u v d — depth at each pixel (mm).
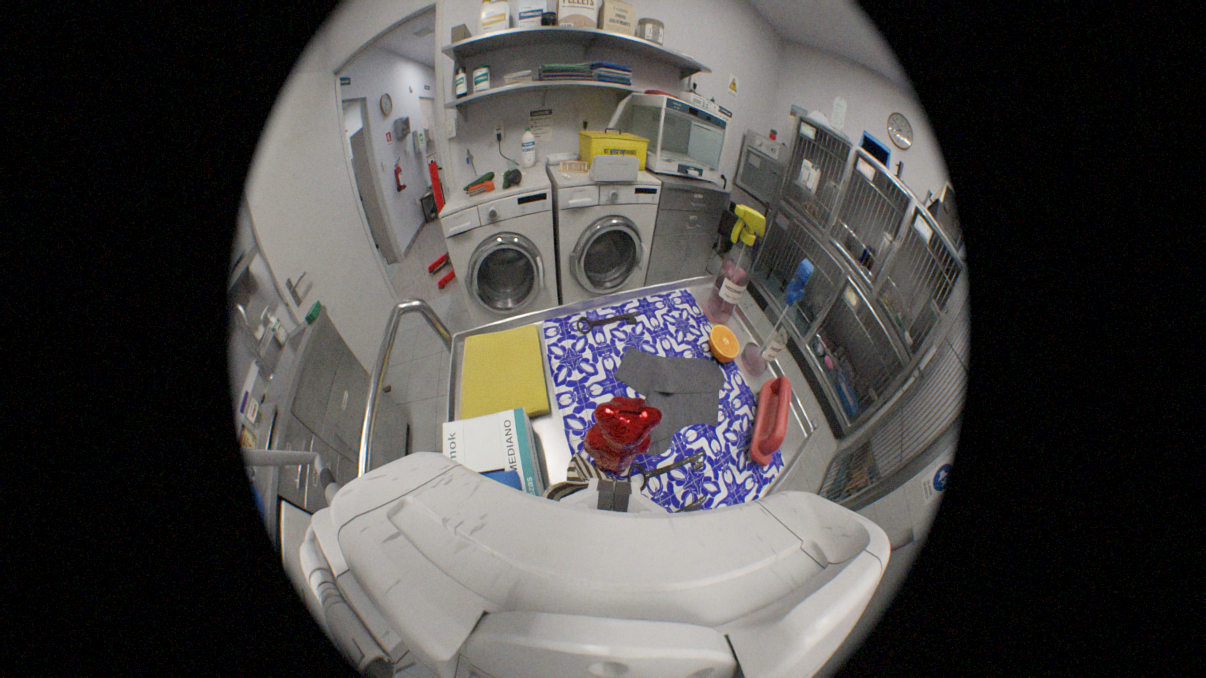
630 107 1214
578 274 1268
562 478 264
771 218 1422
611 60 937
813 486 767
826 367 1105
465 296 1133
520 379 325
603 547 50
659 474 264
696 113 943
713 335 387
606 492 102
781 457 262
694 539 51
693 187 1161
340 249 628
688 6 609
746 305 1851
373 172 1208
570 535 54
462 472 72
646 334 423
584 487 144
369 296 1003
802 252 1582
